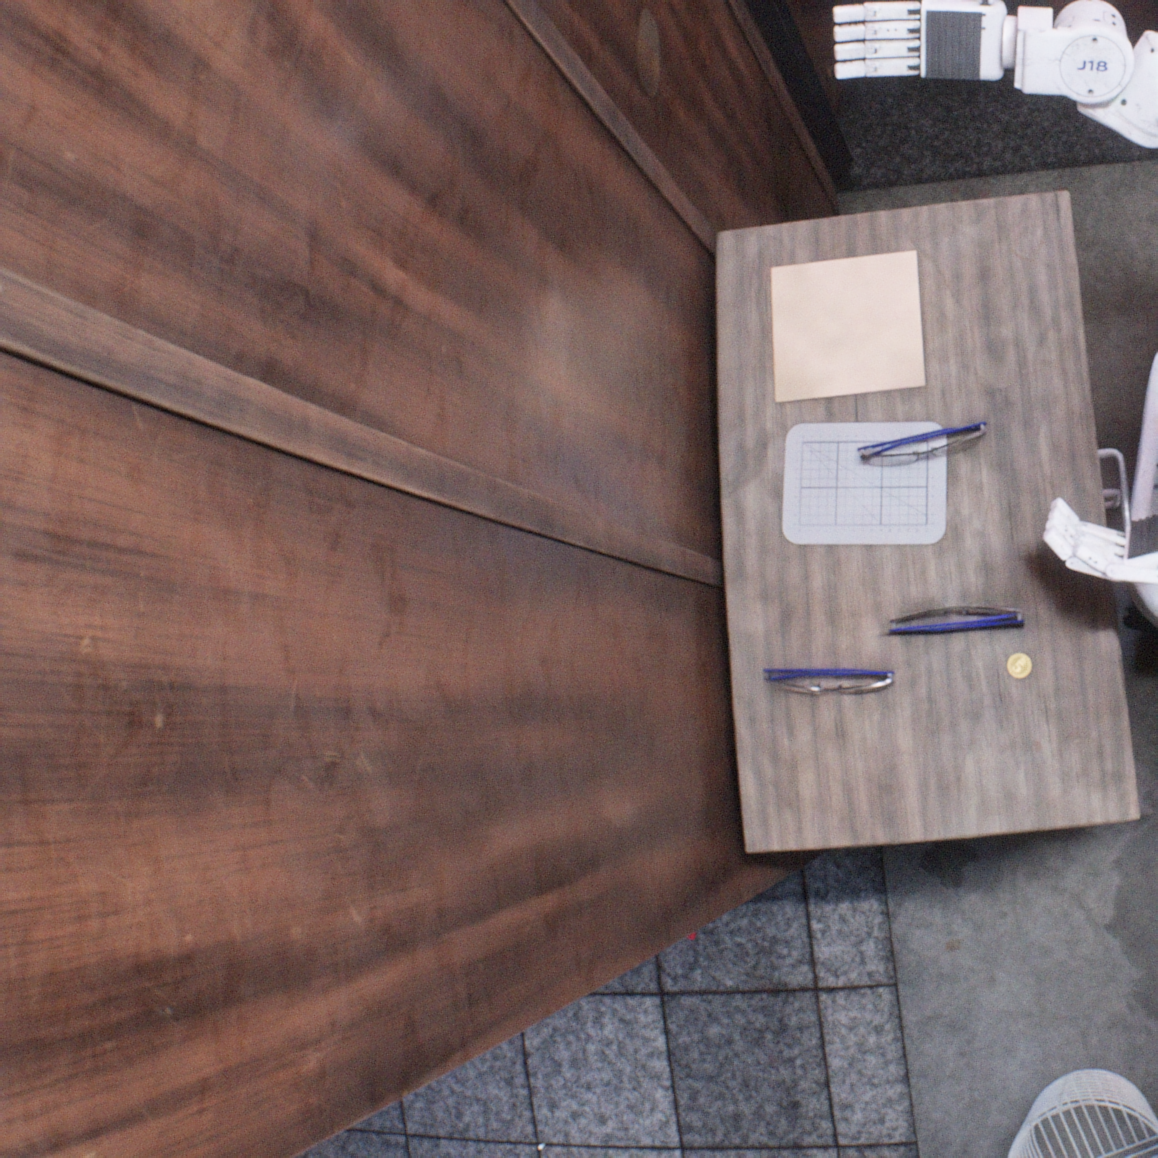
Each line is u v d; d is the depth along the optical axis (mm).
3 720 303
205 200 454
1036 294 1277
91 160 376
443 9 703
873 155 2255
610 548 925
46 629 332
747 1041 1821
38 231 345
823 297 1271
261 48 499
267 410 488
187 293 439
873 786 1138
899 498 1214
